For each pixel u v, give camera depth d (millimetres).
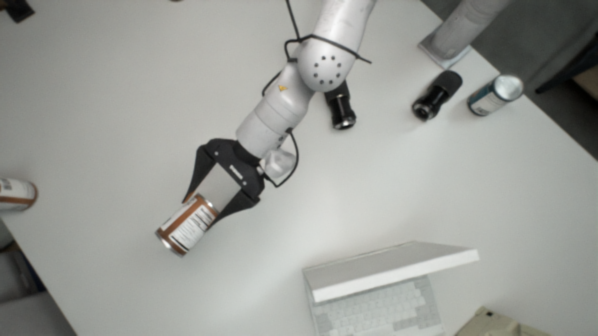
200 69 784
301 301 659
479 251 698
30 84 758
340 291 444
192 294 655
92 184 704
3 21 798
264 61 796
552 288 684
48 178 704
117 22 809
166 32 807
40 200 692
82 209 690
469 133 767
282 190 716
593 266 699
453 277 682
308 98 439
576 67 1513
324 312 629
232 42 806
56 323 827
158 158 724
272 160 418
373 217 708
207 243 682
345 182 726
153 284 657
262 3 839
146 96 761
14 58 774
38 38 790
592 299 681
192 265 669
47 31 796
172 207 698
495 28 1861
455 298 672
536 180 743
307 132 753
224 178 718
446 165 745
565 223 720
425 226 707
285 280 668
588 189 742
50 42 788
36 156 715
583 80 1546
